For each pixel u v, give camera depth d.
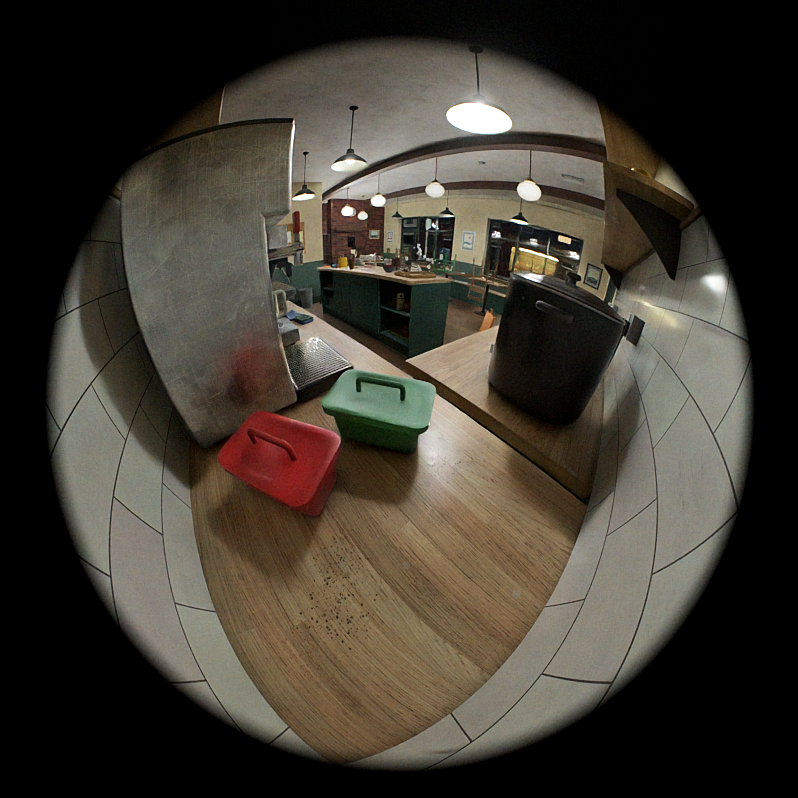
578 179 1.094
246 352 0.327
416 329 2.270
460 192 3.558
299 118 0.683
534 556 0.238
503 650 0.134
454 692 0.094
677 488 0.072
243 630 0.128
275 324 0.345
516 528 0.279
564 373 0.363
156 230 0.095
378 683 0.110
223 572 0.185
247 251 0.236
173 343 0.212
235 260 0.230
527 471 0.362
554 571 0.211
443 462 0.382
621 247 0.430
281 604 0.178
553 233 2.908
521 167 1.538
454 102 0.579
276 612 0.166
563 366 0.358
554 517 0.283
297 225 0.345
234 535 0.237
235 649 0.098
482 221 3.869
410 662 0.136
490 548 0.258
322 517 0.291
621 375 0.443
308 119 0.744
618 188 0.125
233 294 0.259
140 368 0.194
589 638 0.058
